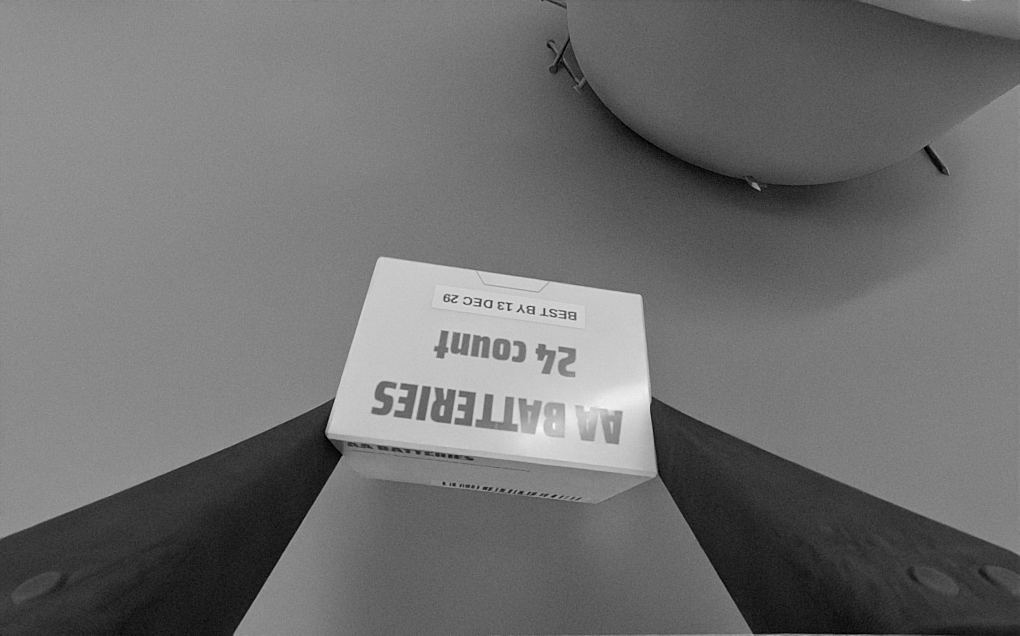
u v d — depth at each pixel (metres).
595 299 0.146
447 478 0.148
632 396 0.130
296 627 0.137
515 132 0.275
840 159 0.224
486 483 0.149
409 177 0.243
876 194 0.290
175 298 0.188
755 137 0.218
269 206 0.220
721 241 0.248
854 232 0.267
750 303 0.228
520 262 0.222
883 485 0.186
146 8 0.291
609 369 0.134
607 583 0.154
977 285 0.257
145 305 0.185
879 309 0.237
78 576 0.055
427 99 0.280
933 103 0.192
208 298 0.190
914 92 0.185
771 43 0.180
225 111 0.251
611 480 0.128
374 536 0.152
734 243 0.249
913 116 0.198
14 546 0.060
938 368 0.222
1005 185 0.315
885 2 0.141
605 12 0.225
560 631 0.145
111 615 0.052
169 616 0.060
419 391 0.122
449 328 0.134
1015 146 0.345
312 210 0.222
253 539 0.081
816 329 0.225
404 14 0.329
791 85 0.191
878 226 0.273
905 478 0.189
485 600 0.147
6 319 0.174
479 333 0.134
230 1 0.308
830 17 0.164
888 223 0.276
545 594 0.150
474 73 0.302
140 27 0.280
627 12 0.212
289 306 0.193
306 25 0.305
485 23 0.337
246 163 0.233
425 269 0.144
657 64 0.216
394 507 0.157
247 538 0.079
